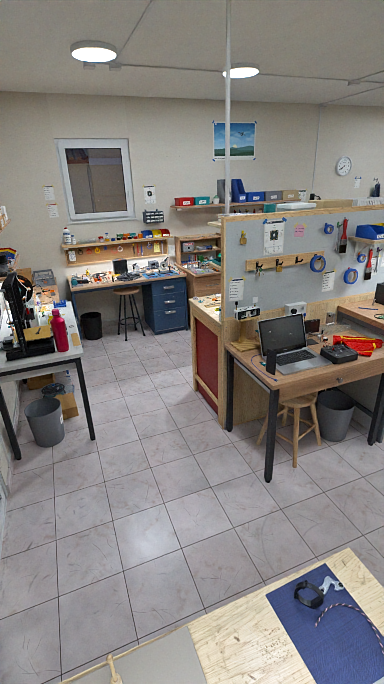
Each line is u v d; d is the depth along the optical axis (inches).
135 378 135.32
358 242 97.28
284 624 30.28
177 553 71.40
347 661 27.83
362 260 98.73
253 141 176.88
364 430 103.52
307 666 27.64
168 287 162.40
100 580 67.08
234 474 89.88
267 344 84.56
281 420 109.07
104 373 139.69
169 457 96.18
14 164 144.64
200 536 74.63
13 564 70.49
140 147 159.27
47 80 123.20
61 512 81.26
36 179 149.39
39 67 109.23
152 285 160.60
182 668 27.46
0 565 70.40
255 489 85.35
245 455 95.88
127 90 140.80
